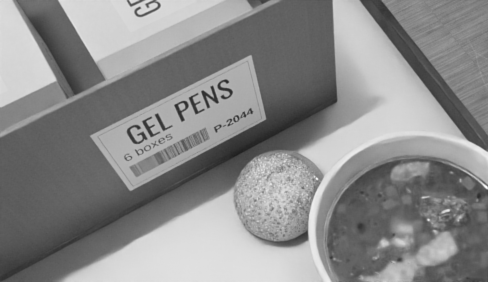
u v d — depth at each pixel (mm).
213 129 437
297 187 432
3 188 370
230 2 435
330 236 401
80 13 431
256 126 465
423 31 1668
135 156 414
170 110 396
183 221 461
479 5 1701
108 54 418
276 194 428
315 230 382
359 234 403
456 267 394
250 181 435
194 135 431
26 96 406
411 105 499
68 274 446
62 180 393
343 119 494
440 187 415
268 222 431
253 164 444
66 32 521
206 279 444
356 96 502
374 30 527
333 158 481
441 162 419
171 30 426
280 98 453
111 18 430
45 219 415
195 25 427
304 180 436
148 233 458
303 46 419
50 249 446
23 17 441
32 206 397
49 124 349
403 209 409
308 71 445
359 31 527
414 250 398
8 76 412
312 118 495
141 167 427
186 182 474
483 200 410
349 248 399
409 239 398
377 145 406
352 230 404
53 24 525
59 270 448
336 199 409
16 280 445
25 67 414
